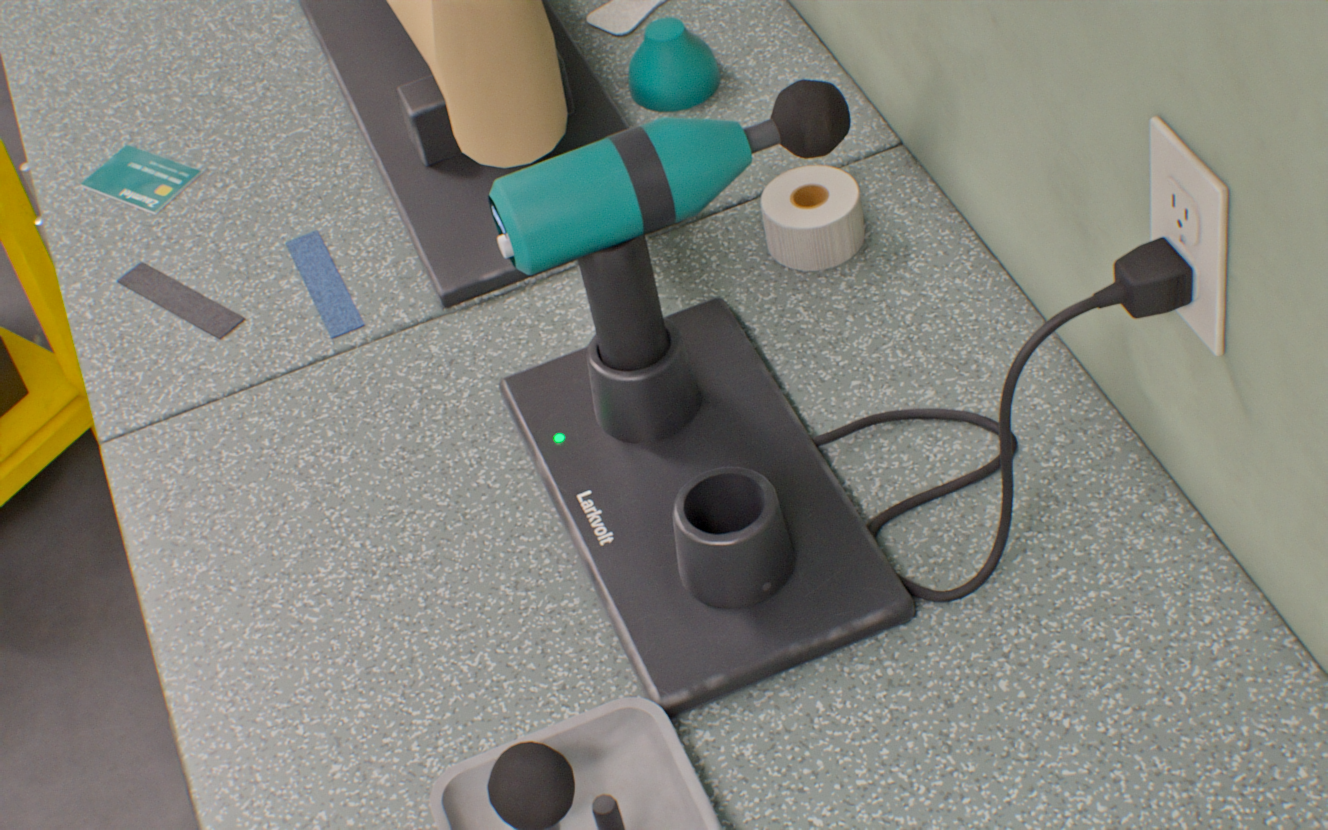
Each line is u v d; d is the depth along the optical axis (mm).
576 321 1452
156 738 2433
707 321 1405
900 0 1428
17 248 2481
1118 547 1240
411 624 1285
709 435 1331
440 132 1557
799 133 1241
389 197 1582
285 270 1541
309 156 1634
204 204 1613
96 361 1504
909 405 1347
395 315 1487
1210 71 1028
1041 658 1193
